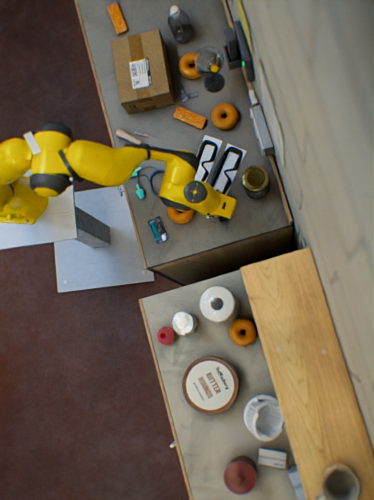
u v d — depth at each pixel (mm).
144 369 3076
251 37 1627
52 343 3174
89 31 2351
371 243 724
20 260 3257
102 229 3045
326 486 1597
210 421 2105
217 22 2267
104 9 2351
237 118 2212
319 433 1618
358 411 1608
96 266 3168
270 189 2162
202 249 2179
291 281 1676
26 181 2188
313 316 1655
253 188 2029
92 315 3155
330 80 680
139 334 3101
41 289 3218
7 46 3416
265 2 1074
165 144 2247
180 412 2126
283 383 1648
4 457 3148
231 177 2190
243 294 2136
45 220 2300
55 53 3361
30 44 3393
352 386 1618
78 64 3330
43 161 1728
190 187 1833
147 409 3051
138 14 2324
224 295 1919
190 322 2049
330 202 993
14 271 3256
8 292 3248
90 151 1714
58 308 3190
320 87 757
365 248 773
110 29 2337
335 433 1611
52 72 3351
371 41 468
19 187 2100
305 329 1655
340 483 1592
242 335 2094
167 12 2305
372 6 438
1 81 3398
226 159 2201
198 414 2115
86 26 2356
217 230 2177
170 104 2255
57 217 2293
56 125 1760
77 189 3248
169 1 2309
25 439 3140
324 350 1640
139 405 3060
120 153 1772
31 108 3348
